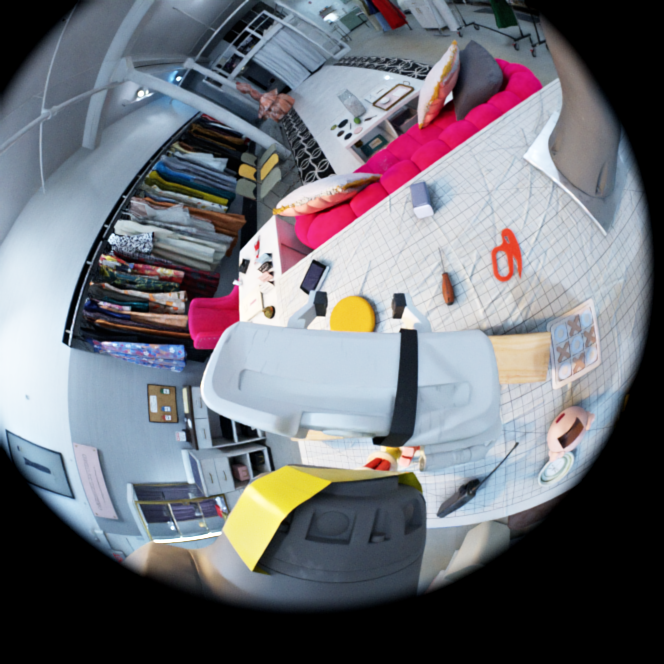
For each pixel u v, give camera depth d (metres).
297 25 3.020
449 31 1.050
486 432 0.055
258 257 1.482
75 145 1.471
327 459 0.433
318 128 2.988
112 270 1.586
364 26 3.651
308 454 0.485
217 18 2.347
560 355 0.129
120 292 1.521
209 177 3.324
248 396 0.098
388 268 0.515
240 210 4.368
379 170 1.315
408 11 1.777
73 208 1.511
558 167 0.153
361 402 0.089
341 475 0.057
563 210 0.164
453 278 0.377
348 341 0.119
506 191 0.294
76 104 0.865
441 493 0.174
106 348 1.167
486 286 0.312
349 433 0.076
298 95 4.718
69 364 0.923
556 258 0.182
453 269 0.381
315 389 0.100
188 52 3.099
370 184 1.087
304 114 3.711
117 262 1.565
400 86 1.245
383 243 0.546
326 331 0.129
